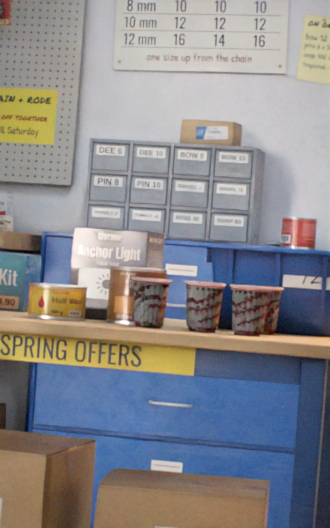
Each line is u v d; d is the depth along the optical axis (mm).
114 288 2637
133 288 2619
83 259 2868
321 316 2697
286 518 4264
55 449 2743
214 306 2541
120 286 2627
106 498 2627
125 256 2845
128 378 4359
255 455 4284
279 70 4756
